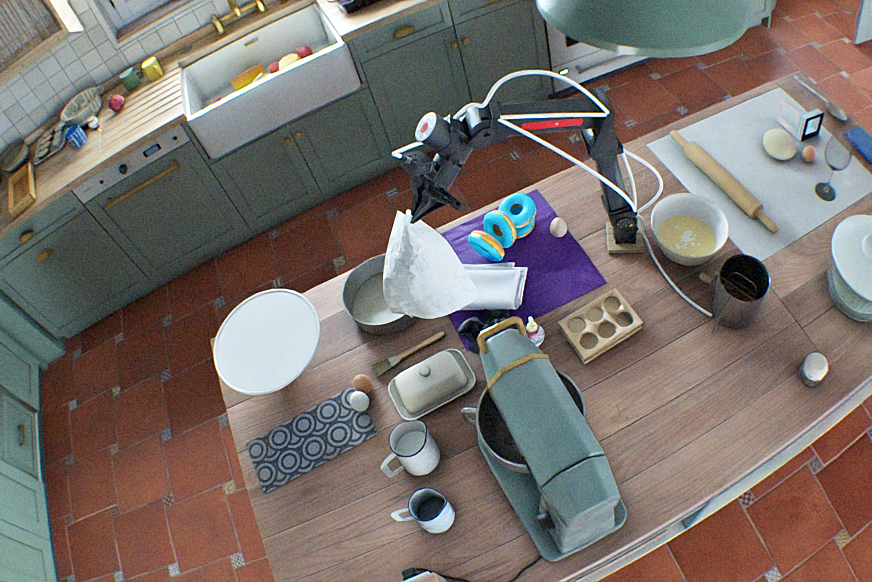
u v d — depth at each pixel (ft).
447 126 3.767
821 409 3.787
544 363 3.341
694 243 4.665
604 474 2.929
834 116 5.155
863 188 4.663
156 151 8.002
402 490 4.269
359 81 8.491
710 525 6.219
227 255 10.191
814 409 3.805
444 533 4.032
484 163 9.980
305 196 9.799
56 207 7.884
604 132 3.770
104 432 8.802
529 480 3.989
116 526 7.847
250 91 7.832
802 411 3.827
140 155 7.929
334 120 8.939
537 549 3.757
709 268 4.646
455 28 8.429
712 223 4.683
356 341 5.033
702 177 5.145
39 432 8.973
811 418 3.778
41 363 9.718
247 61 9.078
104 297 9.568
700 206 4.718
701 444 3.928
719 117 5.495
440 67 8.913
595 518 3.263
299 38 9.141
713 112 5.547
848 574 5.325
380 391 4.739
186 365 9.136
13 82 7.812
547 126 3.786
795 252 4.518
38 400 9.018
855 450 6.102
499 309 4.751
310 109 8.468
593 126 3.815
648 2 2.325
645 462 3.970
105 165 7.690
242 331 4.934
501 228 5.003
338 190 10.262
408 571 3.698
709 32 2.309
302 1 8.695
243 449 4.717
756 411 3.936
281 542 4.228
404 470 4.350
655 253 4.841
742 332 4.286
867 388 6.115
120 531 7.790
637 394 4.250
